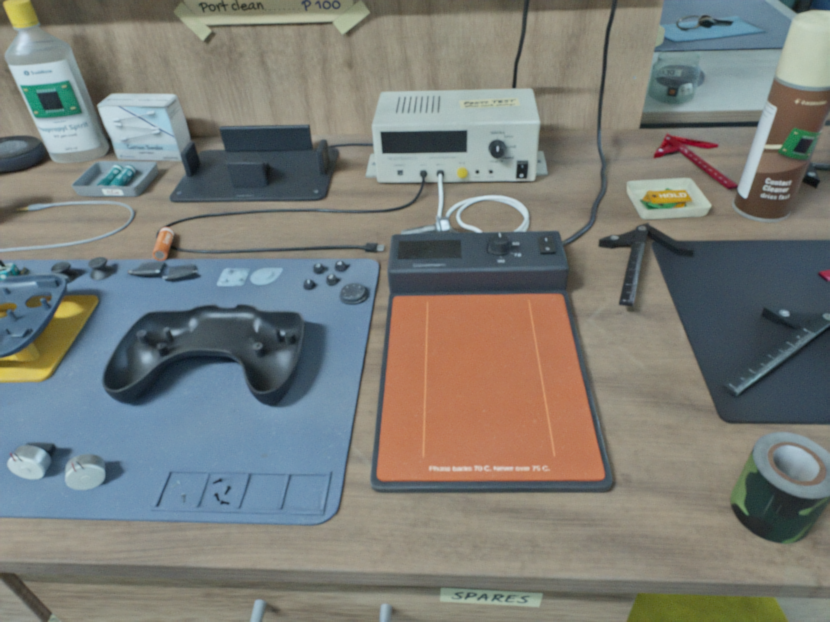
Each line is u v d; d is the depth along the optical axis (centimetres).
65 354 54.9
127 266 64.8
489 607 47.9
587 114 84.2
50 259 66.9
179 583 48.0
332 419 48.0
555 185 74.3
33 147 83.0
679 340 53.4
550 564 38.8
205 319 55.5
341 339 54.9
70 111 80.0
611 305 57.3
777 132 60.9
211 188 76.3
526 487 42.2
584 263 62.3
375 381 51.3
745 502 39.4
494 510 41.8
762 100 90.3
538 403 47.5
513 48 79.2
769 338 52.6
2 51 82.9
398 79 82.5
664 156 78.6
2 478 45.2
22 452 43.9
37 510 43.0
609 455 44.8
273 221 70.8
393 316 55.9
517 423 46.1
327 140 86.3
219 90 84.8
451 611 48.7
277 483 43.8
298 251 66.1
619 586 38.5
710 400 48.3
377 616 50.0
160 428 48.1
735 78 96.9
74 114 80.3
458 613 48.8
